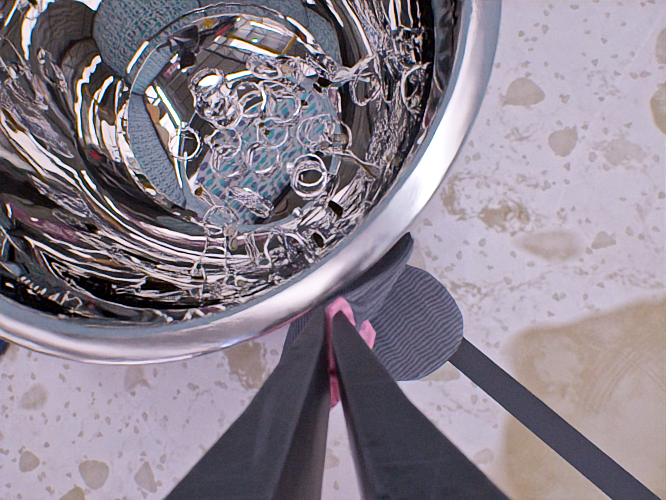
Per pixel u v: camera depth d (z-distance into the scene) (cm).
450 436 22.5
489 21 12.4
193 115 27.3
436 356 22.9
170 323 12.8
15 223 18.3
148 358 12.7
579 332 22.3
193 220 25.9
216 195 26.3
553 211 23.3
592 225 22.9
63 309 15.0
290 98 26.4
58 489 25.5
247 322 12.3
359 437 6.5
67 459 25.7
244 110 26.8
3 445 26.5
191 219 25.9
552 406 22.0
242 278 22.7
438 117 12.3
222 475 6.1
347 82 25.0
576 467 21.4
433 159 12.1
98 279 19.1
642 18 24.1
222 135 26.8
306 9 24.5
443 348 22.8
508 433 22.1
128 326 13.1
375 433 6.5
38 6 20.9
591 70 24.1
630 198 22.8
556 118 24.0
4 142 20.1
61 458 25.8
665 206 22.5
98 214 23.2
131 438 25.2
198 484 6.0
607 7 24.5
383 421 6.8
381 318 23.6
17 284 15.5
